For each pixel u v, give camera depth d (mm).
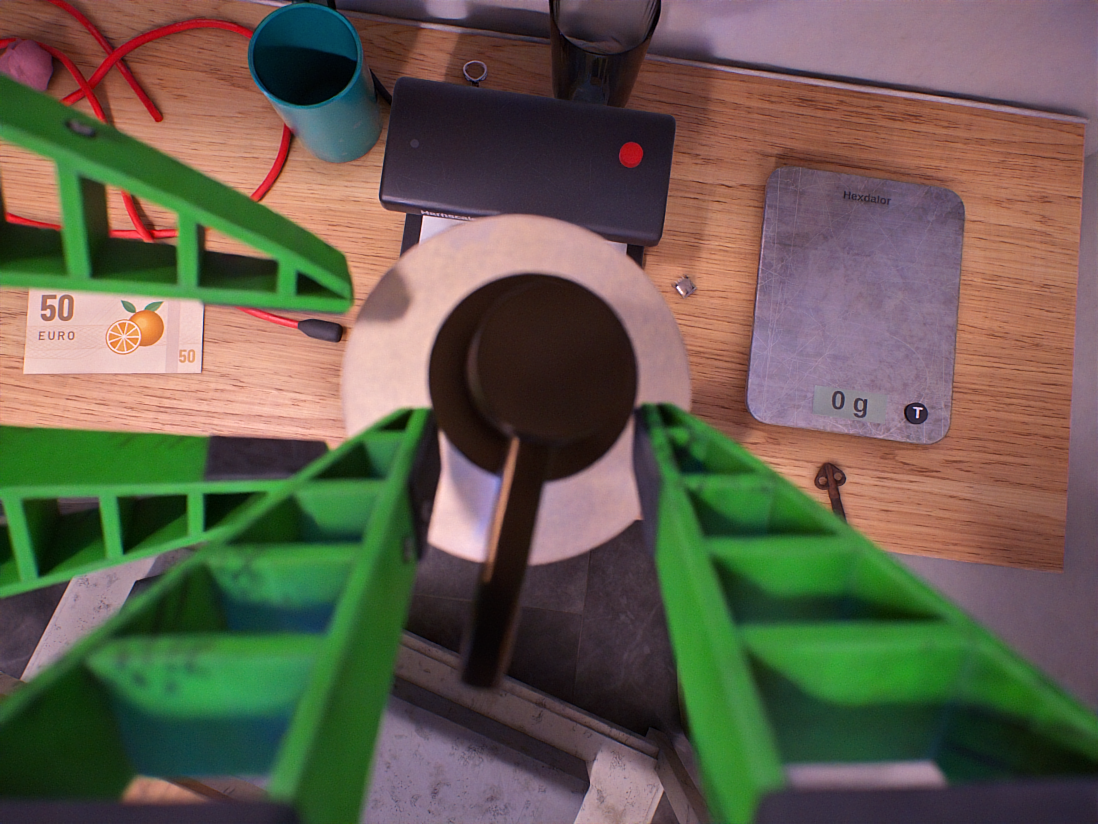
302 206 583
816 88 611
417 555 92
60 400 559
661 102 604
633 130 484
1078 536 642
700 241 593
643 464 96
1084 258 679
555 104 484
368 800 1148
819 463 577
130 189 91
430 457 98
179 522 132
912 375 569
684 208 595
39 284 95
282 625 76
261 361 568
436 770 1157
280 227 107
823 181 583
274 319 563
